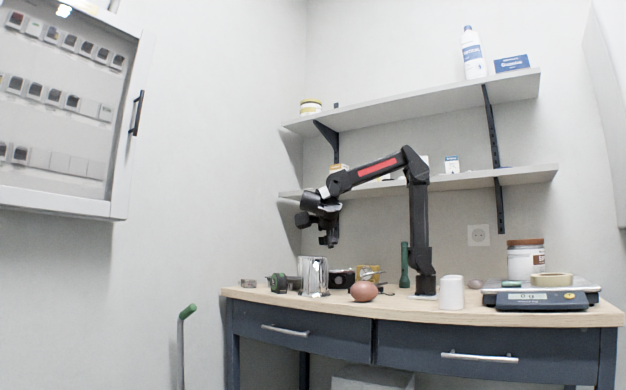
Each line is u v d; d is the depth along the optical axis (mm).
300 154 1637
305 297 947
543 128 1050
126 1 886
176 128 1042
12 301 582
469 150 1202
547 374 554
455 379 1074
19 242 616
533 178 974
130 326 830
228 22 1277
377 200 1391
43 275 654
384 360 766
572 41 1011
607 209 887
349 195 1360
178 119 1051
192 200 1076
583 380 509
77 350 691
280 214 1463
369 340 799
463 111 1236
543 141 1045
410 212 961
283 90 1565
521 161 1083
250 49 1385
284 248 1463
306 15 1819
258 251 1321
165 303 940
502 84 1008
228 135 1242
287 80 1601
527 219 1042
